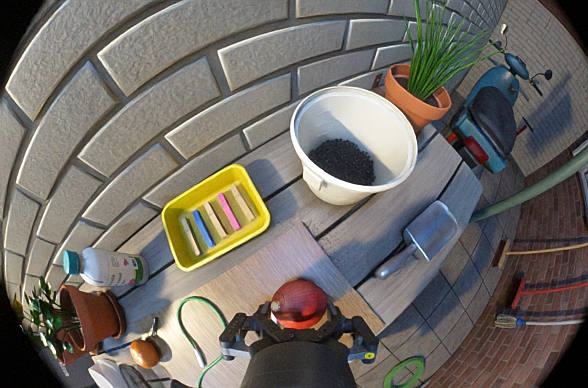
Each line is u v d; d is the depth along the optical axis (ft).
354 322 0.467
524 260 2.017
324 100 0.818
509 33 1.701
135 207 0.767
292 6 0.500
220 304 0.748
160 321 0.652
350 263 0.863
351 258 0.874
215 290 0.778
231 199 0.984
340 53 0.889
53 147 0.201
